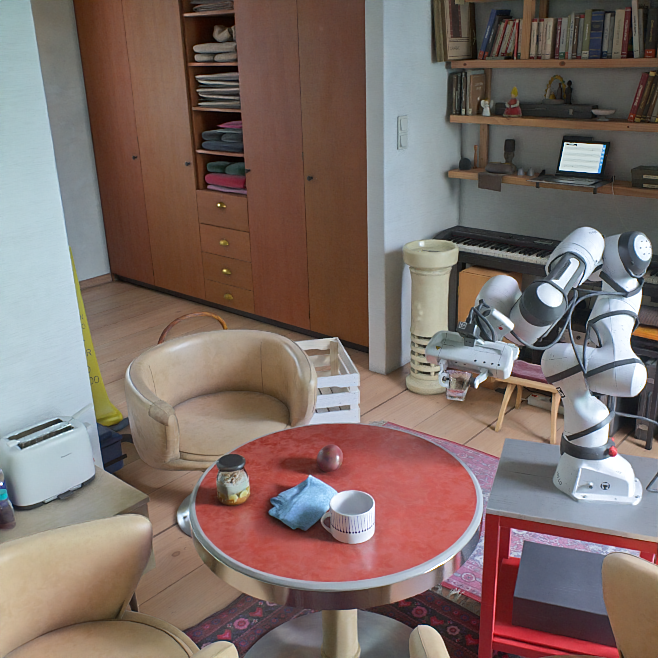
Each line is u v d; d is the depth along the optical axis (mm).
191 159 5033
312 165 4334
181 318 3892
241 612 2494
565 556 2215
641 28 3367
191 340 3022
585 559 2199
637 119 3489
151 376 2858
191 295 5475
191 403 3010
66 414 2511
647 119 3460
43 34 5295
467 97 4037
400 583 1620
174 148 5118
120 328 5097
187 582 2652
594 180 3741
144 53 5038
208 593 2596
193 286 5427
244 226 4875
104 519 1886
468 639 2350
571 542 2788
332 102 4106
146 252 5696
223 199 4935
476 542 1797
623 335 1893
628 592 1668
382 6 3576
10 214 2220
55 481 2309
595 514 1887
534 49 3706
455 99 4077
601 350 1870
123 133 5453
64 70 5467
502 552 2365
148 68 5056
